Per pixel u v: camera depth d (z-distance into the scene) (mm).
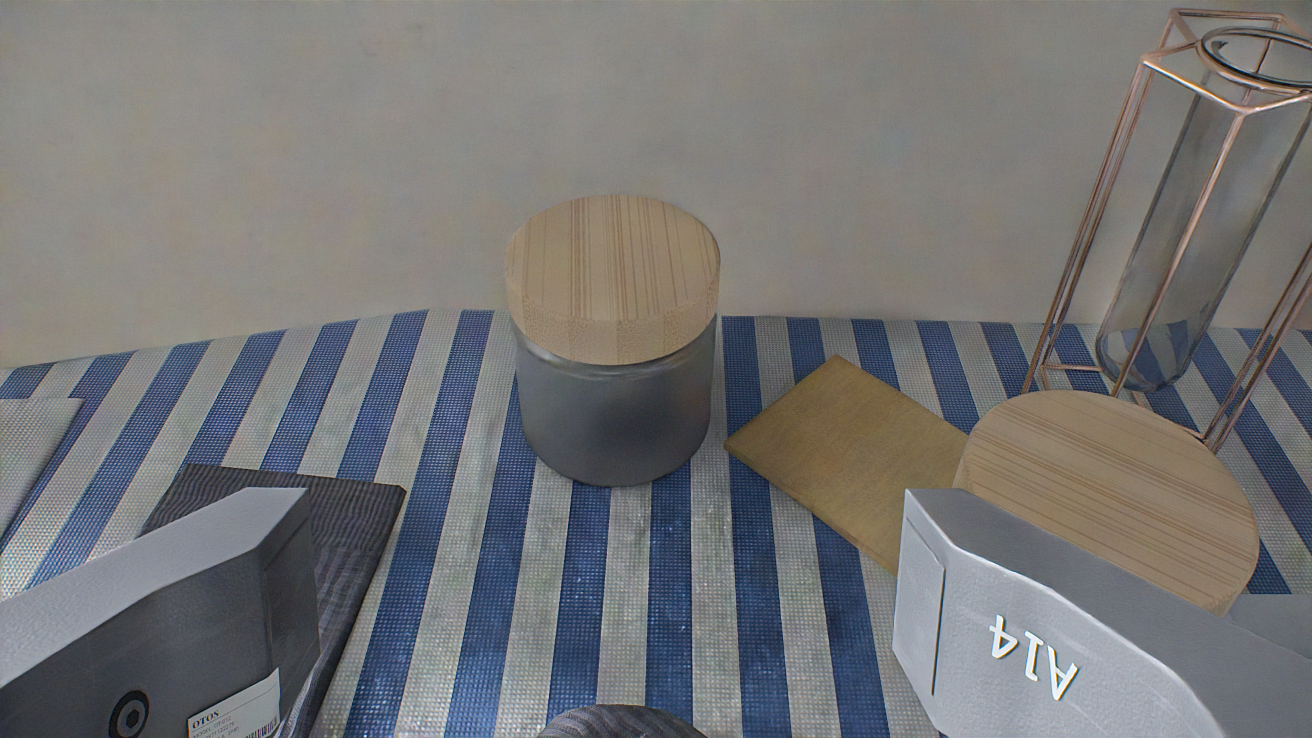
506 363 392
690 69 396
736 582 314
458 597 307
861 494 337
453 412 370
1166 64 393
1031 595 109
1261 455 364
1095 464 251
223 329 489
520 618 301
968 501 132
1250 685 88
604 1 378
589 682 285
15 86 403
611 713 271
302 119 412
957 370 396
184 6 380
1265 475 356
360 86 402
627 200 343
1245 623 307
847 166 425
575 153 422
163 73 399
